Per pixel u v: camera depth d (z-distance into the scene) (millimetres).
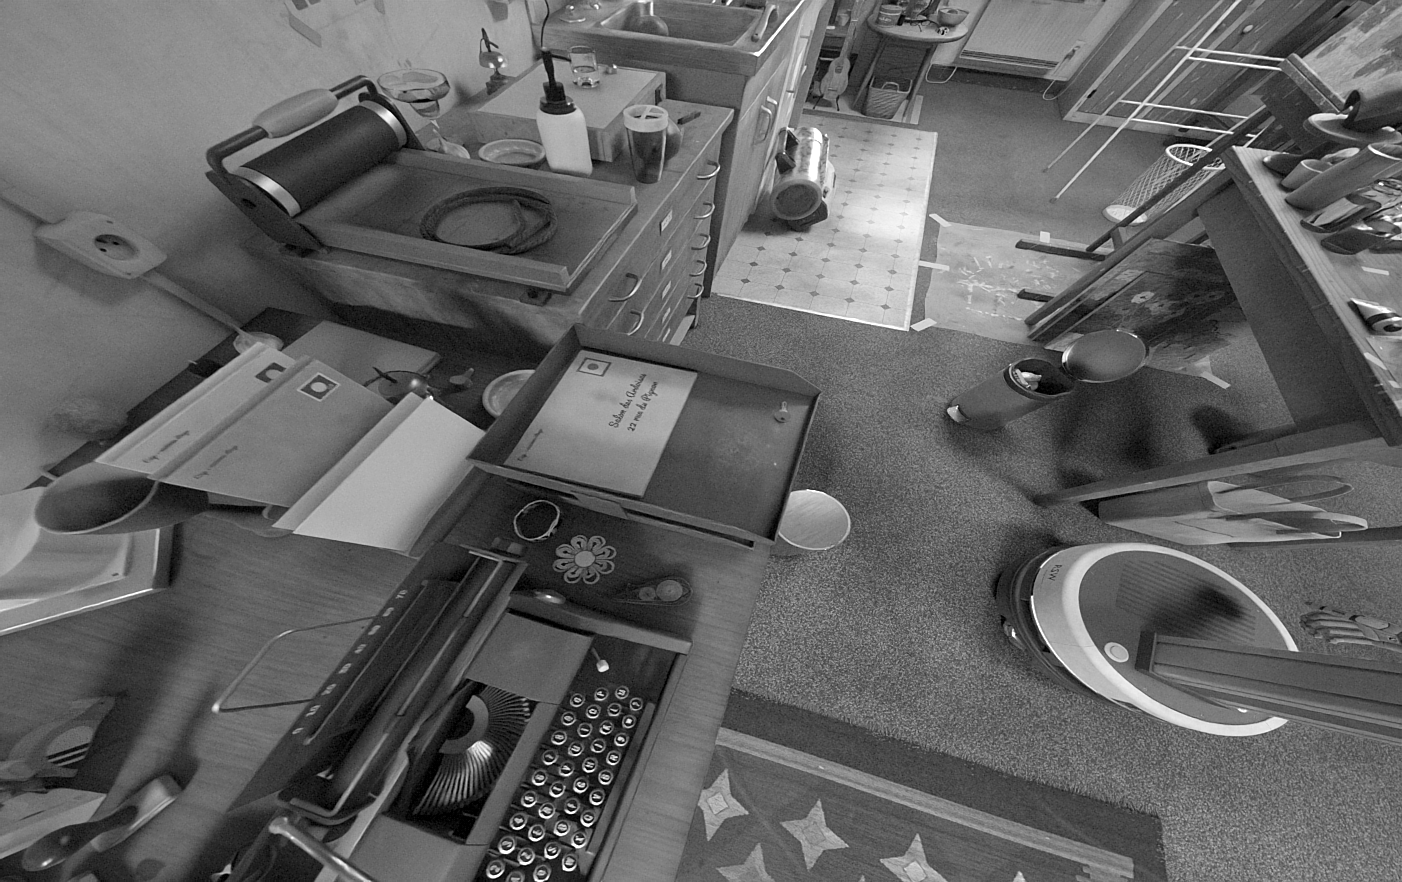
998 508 1319
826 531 987
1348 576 1244
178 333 611
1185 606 940
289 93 626
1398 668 589
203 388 328
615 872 362
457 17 824
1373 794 975
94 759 389
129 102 492
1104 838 916
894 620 1137
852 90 2928
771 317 1730
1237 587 968
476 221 631
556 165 716
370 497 410
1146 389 1597
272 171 532
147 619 451
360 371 606
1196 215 1216
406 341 668
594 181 656
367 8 678
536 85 820
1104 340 1168
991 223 2142
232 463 323
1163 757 998
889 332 1708
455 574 404
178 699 415
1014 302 1828
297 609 461
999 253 2009
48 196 464
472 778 383
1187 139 2719
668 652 441
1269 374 1659
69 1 432
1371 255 867
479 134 787
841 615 1139
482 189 661
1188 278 1338
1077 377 1252
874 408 1506
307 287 728
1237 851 915
